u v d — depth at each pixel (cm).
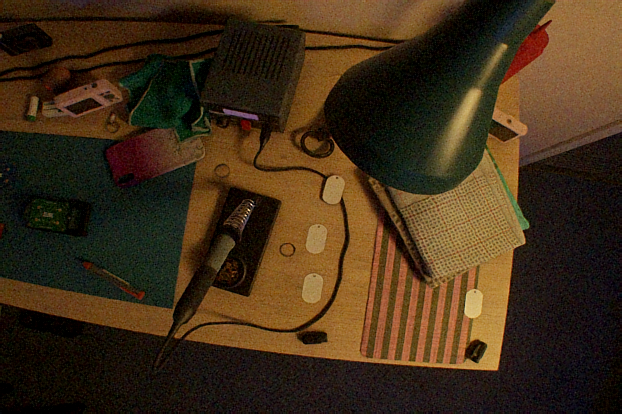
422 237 49.7
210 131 55.2
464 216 49.5
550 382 123.5
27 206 51.5
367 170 23.3
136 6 57.9
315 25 59.8
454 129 20.5
